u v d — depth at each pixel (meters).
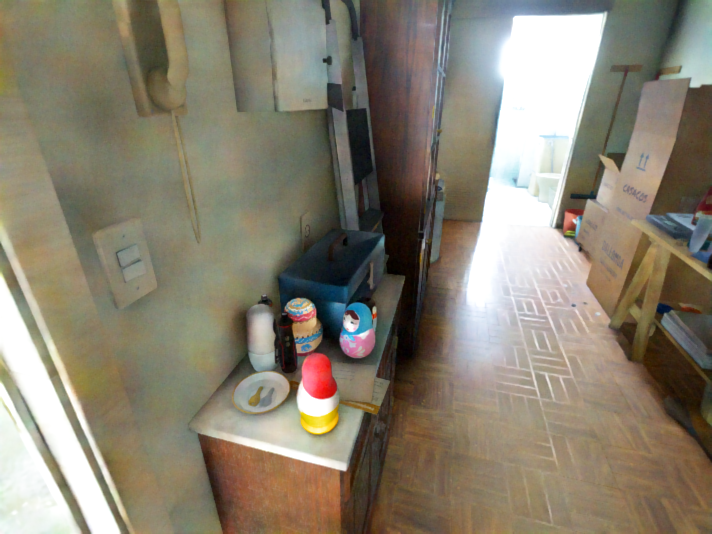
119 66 0.481
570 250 3.584
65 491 0.547
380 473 1.322
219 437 0.686
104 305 0.499
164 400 0.635
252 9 0.661
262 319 0.770
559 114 5.459
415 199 1.710
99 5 0.446
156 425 0.623
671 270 2.228
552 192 4.795
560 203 4.052
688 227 1.825
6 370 0.452
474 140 4.026
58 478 0.534
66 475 0.535
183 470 0.708
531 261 3.336
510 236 3.941
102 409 0.501
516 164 6.688
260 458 0.693
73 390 0.457
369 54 1.512
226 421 0.703
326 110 1.198
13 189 0.369
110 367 0.506
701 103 1.853
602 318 2.472
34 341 0.416
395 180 1.699
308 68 0.833
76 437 0.480
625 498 1.357
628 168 2.444
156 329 0.598
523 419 1.689
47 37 0.395
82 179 0.450
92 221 0.468
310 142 1.147
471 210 4.347
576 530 1.255
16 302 0.394
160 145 0.563
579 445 1.564
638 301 2.189
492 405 1.765
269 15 0.657
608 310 2.497
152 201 0.560
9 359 0.443
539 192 5.271
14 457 1.499
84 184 0.453
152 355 0.596
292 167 1.038
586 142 3.795
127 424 0.546
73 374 0.454
